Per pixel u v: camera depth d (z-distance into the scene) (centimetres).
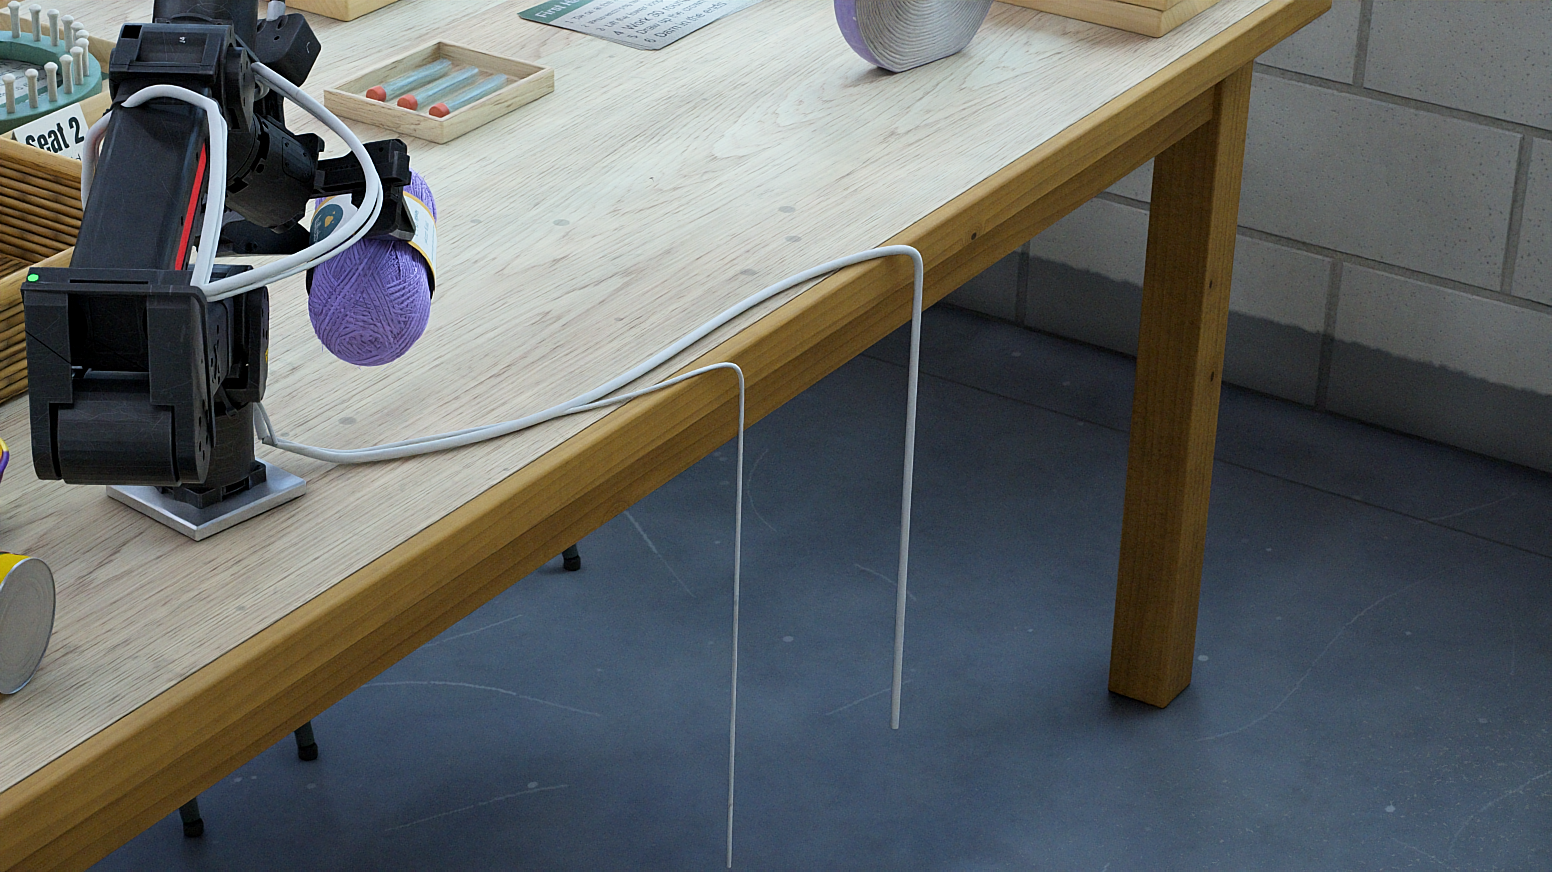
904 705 322.8
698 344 220.6
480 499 199.6
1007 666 330.2
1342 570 350.4
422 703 320.5
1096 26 281.0
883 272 235.2
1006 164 251.7
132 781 175.7
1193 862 299.5
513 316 223.8
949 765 313.2
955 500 362.3
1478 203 363.5
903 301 252.2
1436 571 350.9
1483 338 369.4
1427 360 374.3
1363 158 369.2
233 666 181.1
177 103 178.3
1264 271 381.7
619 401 212.4
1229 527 358.5
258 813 302.2
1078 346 399.8
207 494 195.2
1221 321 308.7
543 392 213.3
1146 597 319.5
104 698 177.6
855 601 341.3
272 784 306.7
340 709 319.0
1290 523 359.8
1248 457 374.0
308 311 223.5
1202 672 330.3
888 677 327.6
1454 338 371.4
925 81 267.6
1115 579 347.2
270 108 198.4
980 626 337.3
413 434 207.2
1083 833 303.3
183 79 180.8
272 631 184.6
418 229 206.7
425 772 309.3
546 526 216.1
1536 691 328.8
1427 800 310.1
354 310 201.3
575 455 205.7
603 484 221.0
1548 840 304.5
